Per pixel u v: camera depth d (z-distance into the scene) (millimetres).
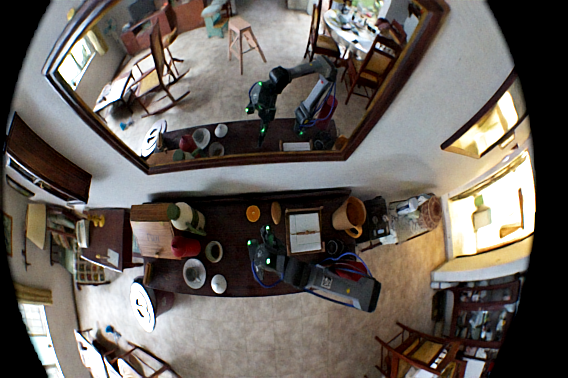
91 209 987
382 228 920
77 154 305
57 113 137
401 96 273
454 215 1541
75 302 1154
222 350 1338
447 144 387
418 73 204
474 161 535
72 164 325
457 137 326
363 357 1285
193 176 609
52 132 161
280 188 812
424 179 848
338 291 375
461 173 771
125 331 1253
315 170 643
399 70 197
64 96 112
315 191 899
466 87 158
